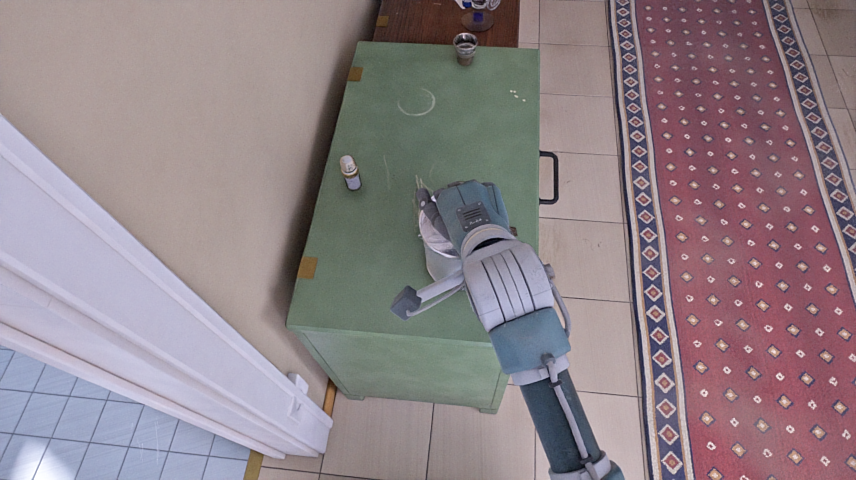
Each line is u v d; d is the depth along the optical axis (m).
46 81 0.417
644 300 1.423
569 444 0.458
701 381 1.317
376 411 1.318
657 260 1.483
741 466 1.218
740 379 1.316
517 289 0.473
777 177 1.610
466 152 1.006
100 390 1.371
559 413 0.463
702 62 1.862
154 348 0.555
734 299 1.421
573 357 1.366
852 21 1.945
